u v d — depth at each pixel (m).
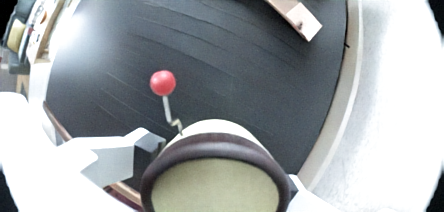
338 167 0.144
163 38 0.074
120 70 0.074
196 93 0.077
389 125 0.084
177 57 0.075
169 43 0.074
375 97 0.119
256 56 0.077
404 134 0.057
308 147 0.082
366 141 0.115
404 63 0.066
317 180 0.164
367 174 0.091
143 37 0.073
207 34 0.075
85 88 0.072
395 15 0.067
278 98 0.079
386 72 0.102
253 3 0.075
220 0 0.074
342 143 0.158
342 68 0.196
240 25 0.076
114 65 0.073
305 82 0.079
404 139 0.055
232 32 0.075
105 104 0.074
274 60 0.078
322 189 0.150
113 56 0.073
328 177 0.152
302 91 0.080
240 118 0.078
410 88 0.056
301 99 0.080
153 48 0.074
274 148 0.080
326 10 0.078
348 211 0.087
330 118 0.191
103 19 0.070
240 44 0.076
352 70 0.168
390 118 0.085
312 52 0.079
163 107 0.076
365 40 0.153
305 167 0.195
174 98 0.076
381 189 0.061
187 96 0.076
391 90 0.090
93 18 0.069
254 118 0.079
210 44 0.076
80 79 0.071
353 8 0.174
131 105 0.075
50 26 0.345
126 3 0.071
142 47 0.074
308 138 0.081
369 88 0.135
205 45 0.076
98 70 0.072
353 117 0.154
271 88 0.078
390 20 0.082
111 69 0.073
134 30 0.072
